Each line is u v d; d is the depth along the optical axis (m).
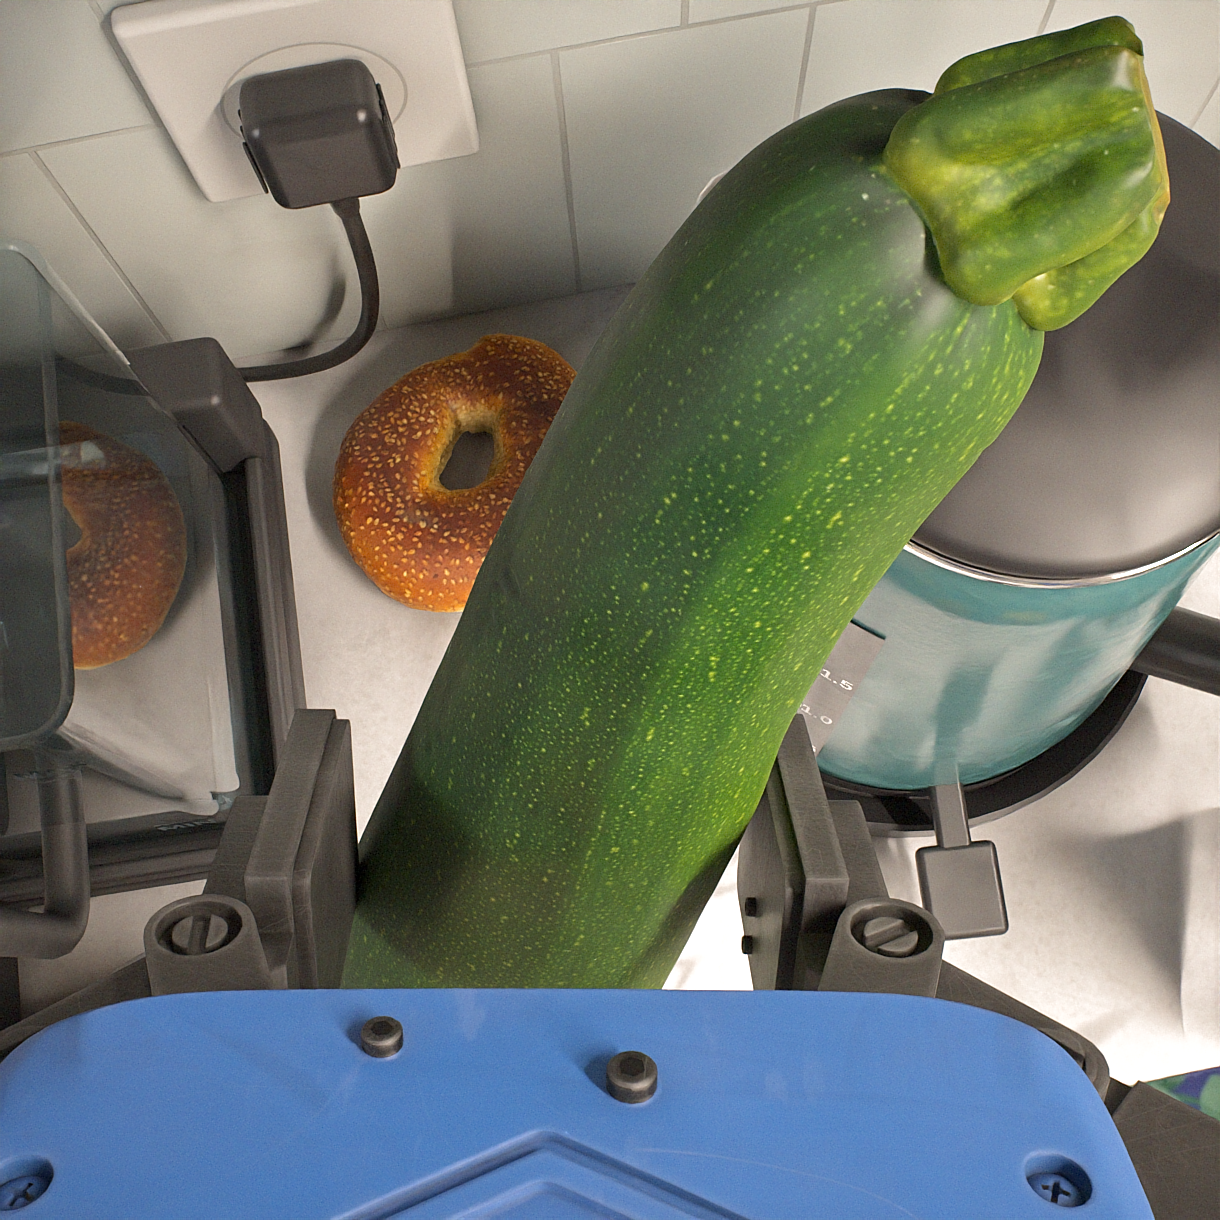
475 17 0.395
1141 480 0.303
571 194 0.490
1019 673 0.363
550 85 0.430
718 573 0.136
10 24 0.363
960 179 0.112
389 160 0.401
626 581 0.142
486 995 0.133
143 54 0.370
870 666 0.378
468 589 0.507
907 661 0.366
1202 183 0.321
